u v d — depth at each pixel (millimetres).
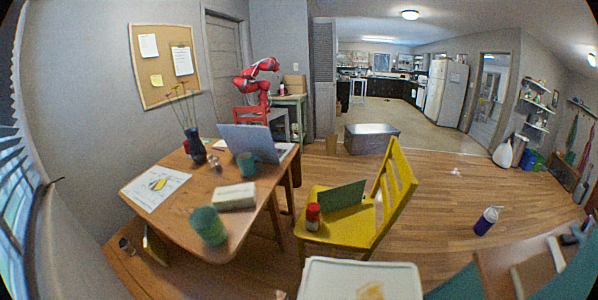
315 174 1946
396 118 3837
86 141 506
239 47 2045
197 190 648
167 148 1163
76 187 427
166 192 626
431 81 3335
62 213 241
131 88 775
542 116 1002
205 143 1107
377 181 875
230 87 2048
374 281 382
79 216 416
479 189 1328
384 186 739
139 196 586
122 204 756
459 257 774
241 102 2344
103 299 144
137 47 717
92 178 548
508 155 1432
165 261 533
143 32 716
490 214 774
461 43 2503
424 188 1539
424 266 819
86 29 303
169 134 1171
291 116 2575
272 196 784
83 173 485
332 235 742
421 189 1533
